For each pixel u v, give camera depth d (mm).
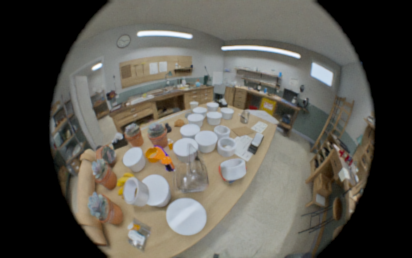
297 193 853
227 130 602
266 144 557
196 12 877
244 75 2908
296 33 709
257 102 3009
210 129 673
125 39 720
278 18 573
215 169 405
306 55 1134
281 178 1158
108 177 192
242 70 2868
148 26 892
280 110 2512
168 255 78
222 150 453
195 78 2679
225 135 555
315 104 1543
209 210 251
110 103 1161
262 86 2642
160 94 1596
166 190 243
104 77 804
